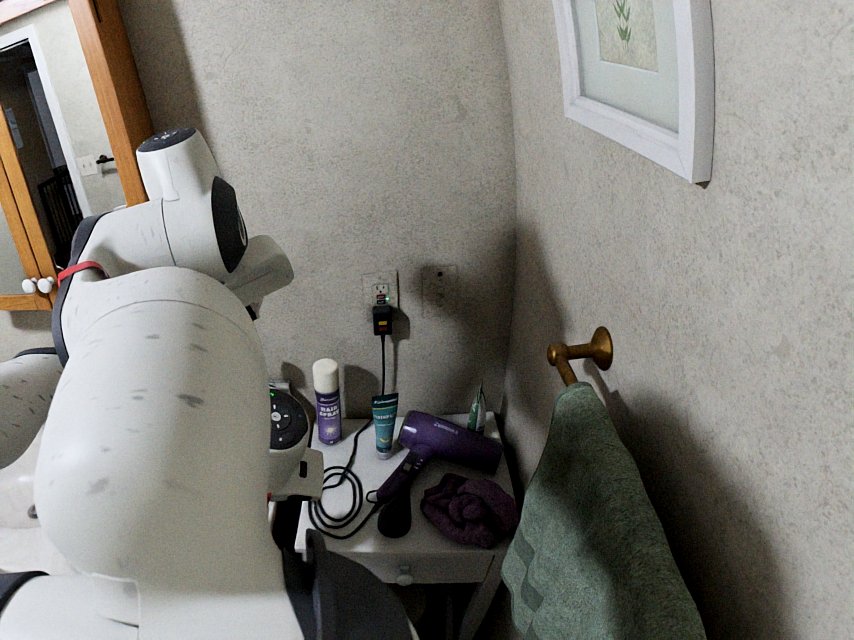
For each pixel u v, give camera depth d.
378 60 0.732
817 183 0.103
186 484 0.147
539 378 0.600
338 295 0.913
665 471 0.236
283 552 0.157
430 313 0.830
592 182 0.407
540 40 0.484
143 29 0.897
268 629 0.127
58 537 0.161
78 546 0.155
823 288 0.100
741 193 0.168
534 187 0.600
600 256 0.400
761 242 0.150
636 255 0.320
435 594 1.034
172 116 0.938
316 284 0.927
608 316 0.381
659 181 0.272
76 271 0.416
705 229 0.211
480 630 0.692
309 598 0.132
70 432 0.172
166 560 0.145
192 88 0.899
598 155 0.385
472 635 0.649
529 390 0.645
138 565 0.147
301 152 0.851
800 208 0.116
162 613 0.143
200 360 0.193
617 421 0.340
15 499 1.206
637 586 0.170
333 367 0.886
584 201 0.433
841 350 0.085
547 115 0.512
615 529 0.218
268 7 0.783
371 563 0.689
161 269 0.292
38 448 1.259
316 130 0.824
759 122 0.144
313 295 0.938
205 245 0.444
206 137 0.923
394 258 0.836
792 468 0.103
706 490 0.177
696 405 0.210
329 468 0.871
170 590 0.146
